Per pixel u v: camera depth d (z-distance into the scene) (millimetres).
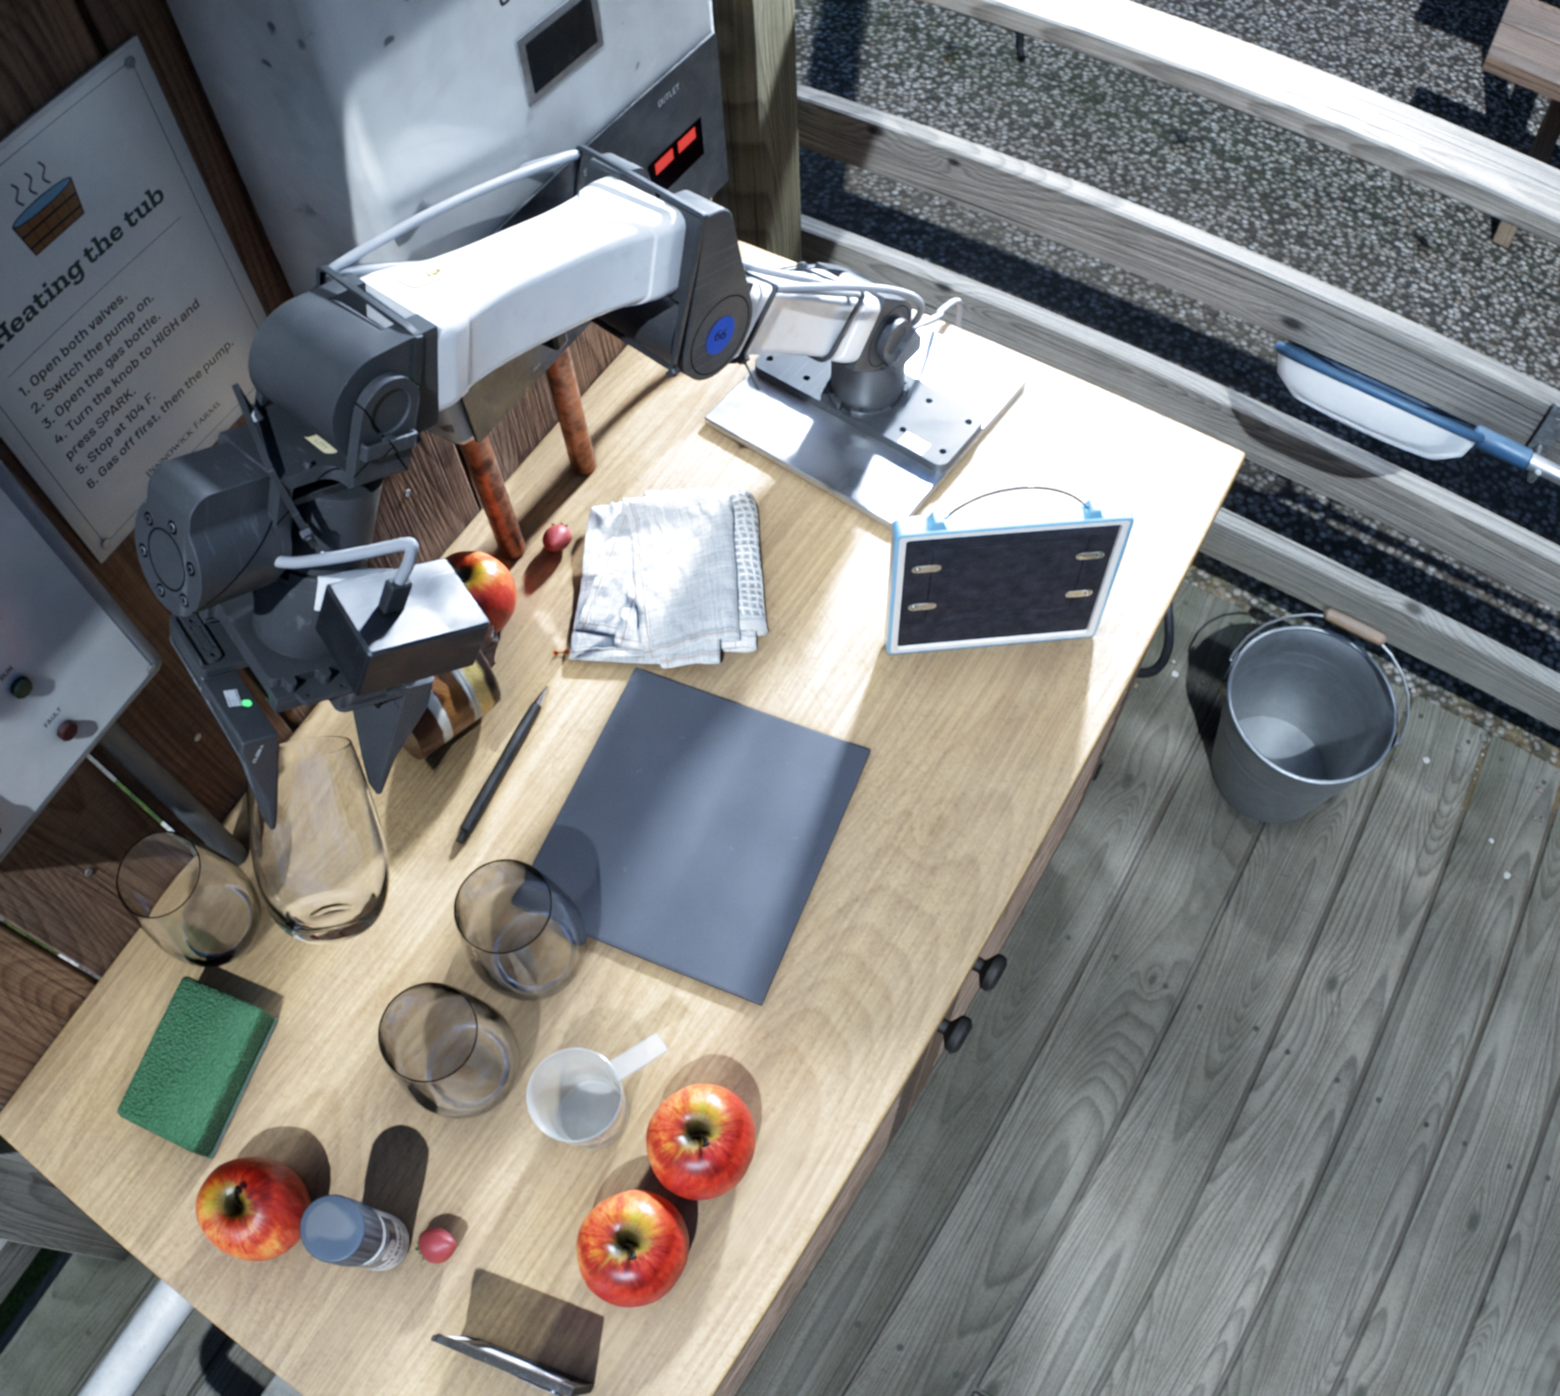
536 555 1058
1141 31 1255
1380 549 2066
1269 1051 1679
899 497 1064
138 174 616
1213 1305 1521
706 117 848
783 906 904
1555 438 1343
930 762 959
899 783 951
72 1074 855
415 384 584
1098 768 1637
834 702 985
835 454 1087
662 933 897
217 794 936
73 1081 853
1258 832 1836
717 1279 787
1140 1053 1687
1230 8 2837
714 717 977
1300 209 2474
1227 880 1800
